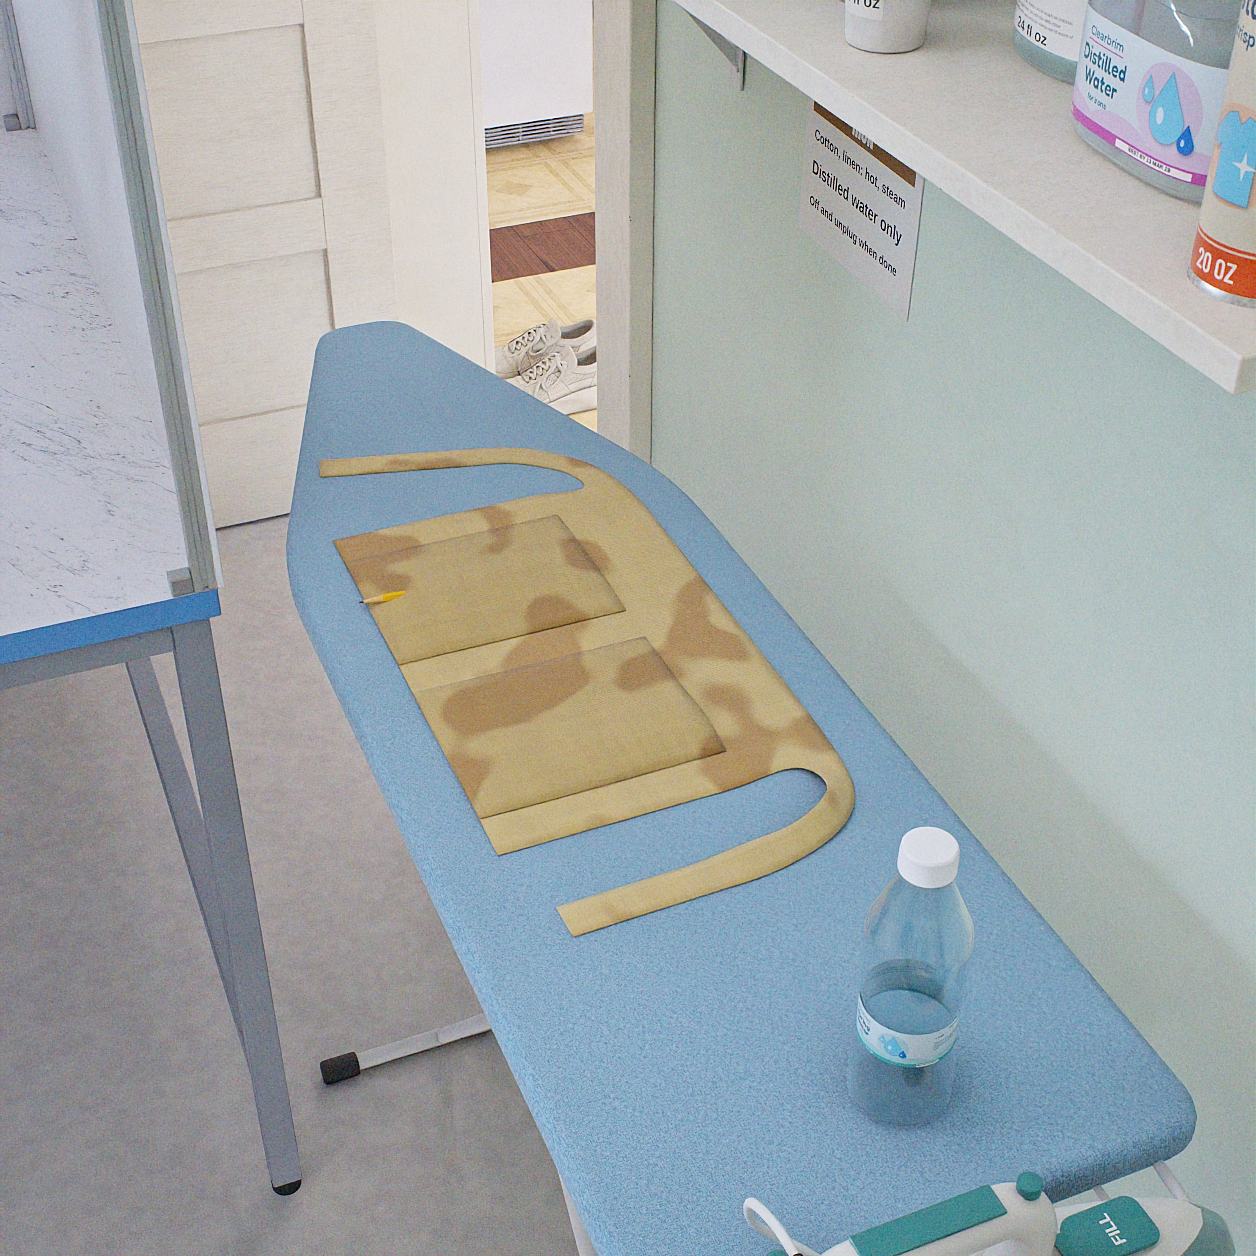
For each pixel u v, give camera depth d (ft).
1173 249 2.832
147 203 4.553
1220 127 2.608
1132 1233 3.162
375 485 5.515
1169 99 2.915
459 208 10.283
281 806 8.733
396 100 9.786
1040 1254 3.020
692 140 6.053
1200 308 2.665
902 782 4.410
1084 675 4.569
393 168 9.995
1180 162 2.940
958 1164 3.507
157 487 5.714
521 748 4.490
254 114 9.417
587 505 5.415
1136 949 4.636
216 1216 6.860
